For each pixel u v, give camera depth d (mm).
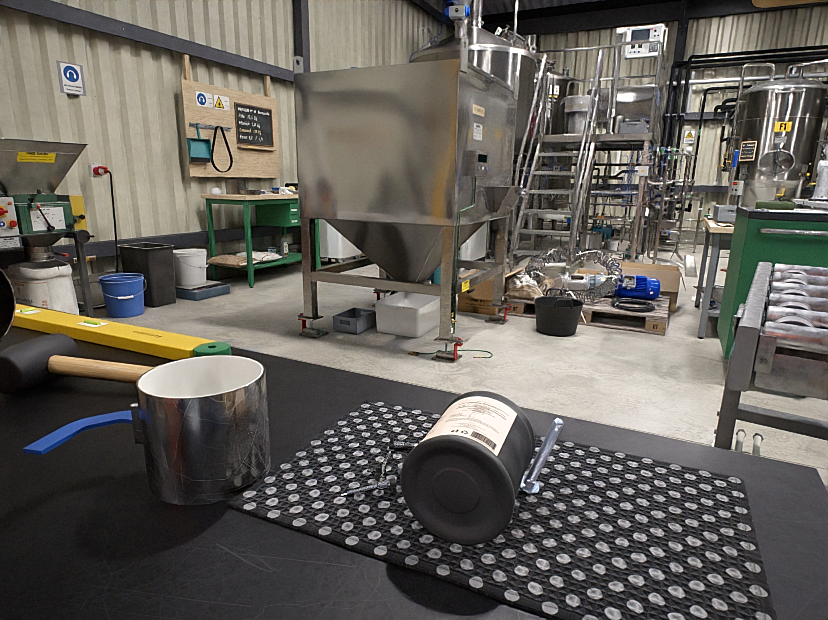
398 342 3520
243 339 3528
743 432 2146
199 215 5325
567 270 5848
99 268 4487
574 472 502
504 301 4477
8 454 522
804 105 7410
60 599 346
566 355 3314
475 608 344
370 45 7689
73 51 4063
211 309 4308
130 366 677
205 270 4823
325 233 6254
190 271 4686
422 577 370
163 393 499
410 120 2931
